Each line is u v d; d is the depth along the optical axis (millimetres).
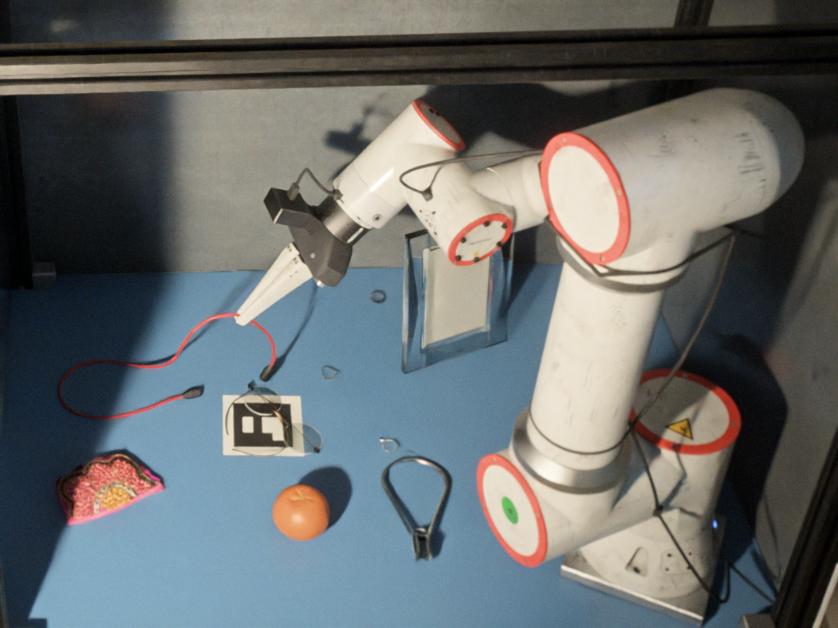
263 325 2056
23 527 1800
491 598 1716
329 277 1806
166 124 1985
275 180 2045
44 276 2104
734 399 1824
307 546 1773
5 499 1833
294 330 2048
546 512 1546
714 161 1299
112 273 2347
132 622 1697
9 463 1876
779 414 1698
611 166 1275
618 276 1334
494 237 1710
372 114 1982
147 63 1186
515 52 1187
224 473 1858
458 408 1935
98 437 1906
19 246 2077
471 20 1897
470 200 1690
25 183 2028
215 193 2057
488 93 1965
